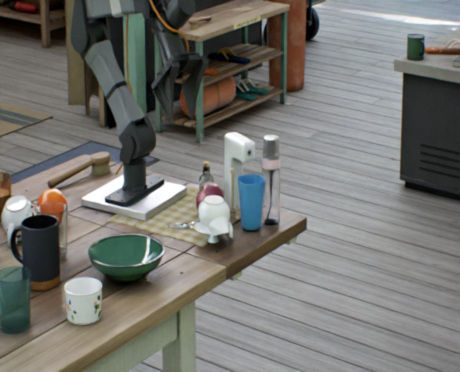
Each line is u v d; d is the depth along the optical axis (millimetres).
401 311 4537
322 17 9042
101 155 3333
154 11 2944
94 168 3319
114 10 3031
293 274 4844
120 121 3085
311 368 4140
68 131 6545
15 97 7141
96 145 6300
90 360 2398
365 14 9129
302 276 4826
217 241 2891
